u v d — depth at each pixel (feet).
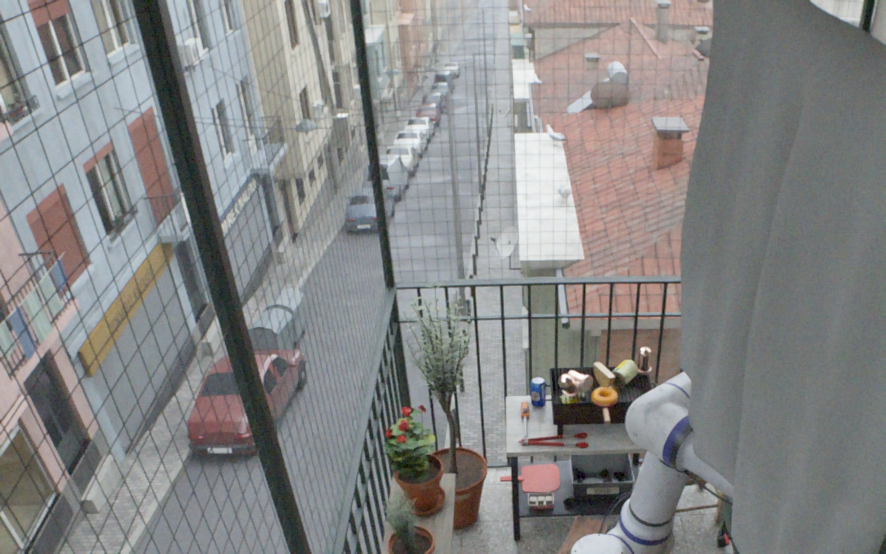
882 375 0.919
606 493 11.276
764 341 1.255
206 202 3.749
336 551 6.606
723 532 11.157
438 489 8.896
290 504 5.195
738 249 1.472
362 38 7.889
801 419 1.184
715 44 1.540
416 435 8.597
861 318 0.934
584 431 10.584
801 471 1.162
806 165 1.067
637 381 10.857
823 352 1.086
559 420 10.255
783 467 1.270
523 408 10.776
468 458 11.518
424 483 8.572
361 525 7.922
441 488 9.170
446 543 8.627
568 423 10.295
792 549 1.225
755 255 1.375
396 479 8.649
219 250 3.936
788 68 1.119
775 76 1.195
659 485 6.780
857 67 0.935
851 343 0.966
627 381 10.228
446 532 8.750
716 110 1.612
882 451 0.891
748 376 1.335
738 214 1.457
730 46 1.493
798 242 1.131
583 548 7.351
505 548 11.368
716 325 1.710
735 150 1.464
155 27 3.166
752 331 1.291
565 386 9.883
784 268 1.172
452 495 9.188
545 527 11.677
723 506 10.848
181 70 3.378
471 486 10.955
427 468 8.871
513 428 10.632
